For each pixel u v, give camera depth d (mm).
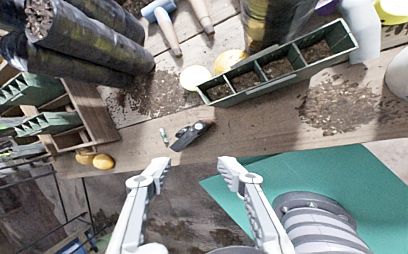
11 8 213
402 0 173
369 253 259
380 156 711
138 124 399
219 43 280
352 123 239
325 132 255
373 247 404
